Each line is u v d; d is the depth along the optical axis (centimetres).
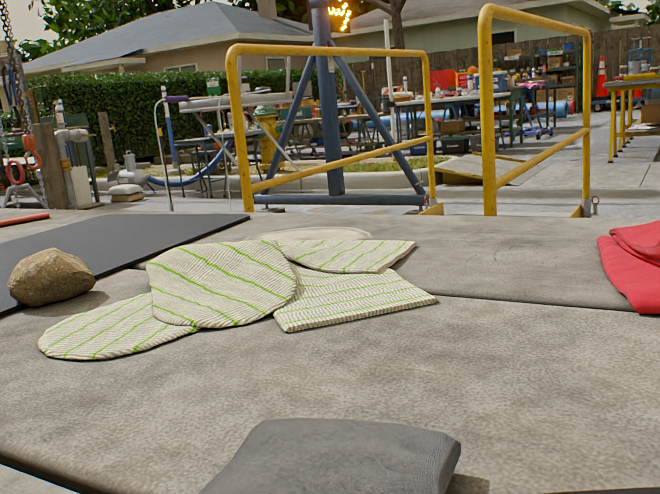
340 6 1247.7
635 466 20.2
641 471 19.9
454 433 23.1
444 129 910.3
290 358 31.2
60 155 380.7
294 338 33.7
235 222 67.2
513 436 22.5
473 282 40.2
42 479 24.2
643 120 669.5
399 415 24.7
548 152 260.2
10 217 89.1
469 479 20.3
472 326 33.0
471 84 869.0
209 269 43.1
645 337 29.7
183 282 42.9
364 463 18.2
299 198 500.8
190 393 28.4
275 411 26.0
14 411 28.3
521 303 35.7
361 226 60.4
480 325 33.1
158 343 34.4
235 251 43.6
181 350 33.6
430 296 37.3
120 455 23.8
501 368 27.9
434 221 59.5
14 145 645.0
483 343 30.8
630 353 28.2
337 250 48.5
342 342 32.6
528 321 33.0
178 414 26.5
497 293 37.8
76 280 44.3
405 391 26.6
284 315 36.4
